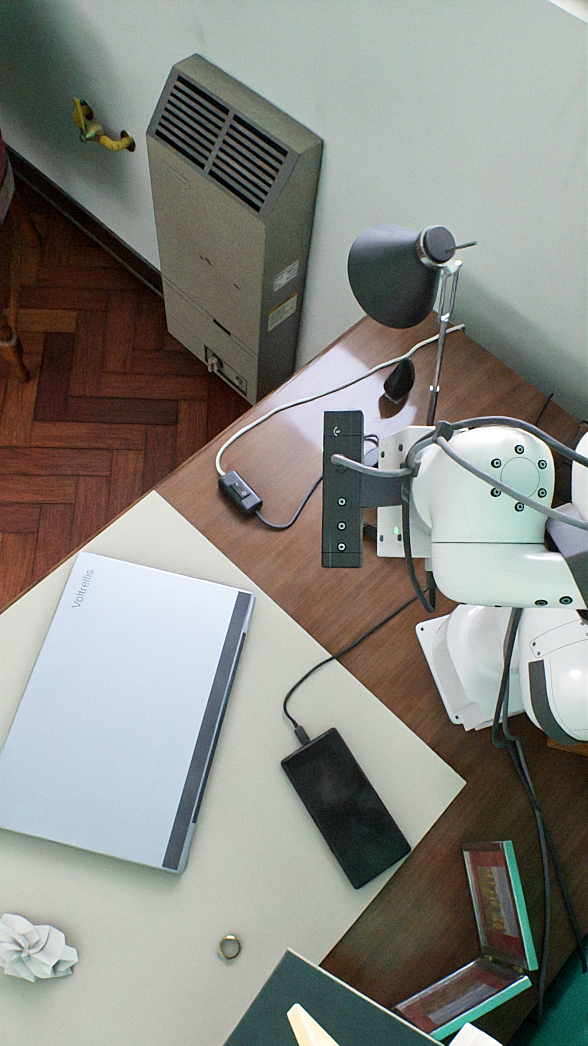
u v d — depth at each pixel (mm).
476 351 1095
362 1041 612
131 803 781
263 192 1316
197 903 762
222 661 851
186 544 925
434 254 631
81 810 774
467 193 1073
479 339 1258
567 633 622
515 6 836
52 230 2070
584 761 860
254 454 991
